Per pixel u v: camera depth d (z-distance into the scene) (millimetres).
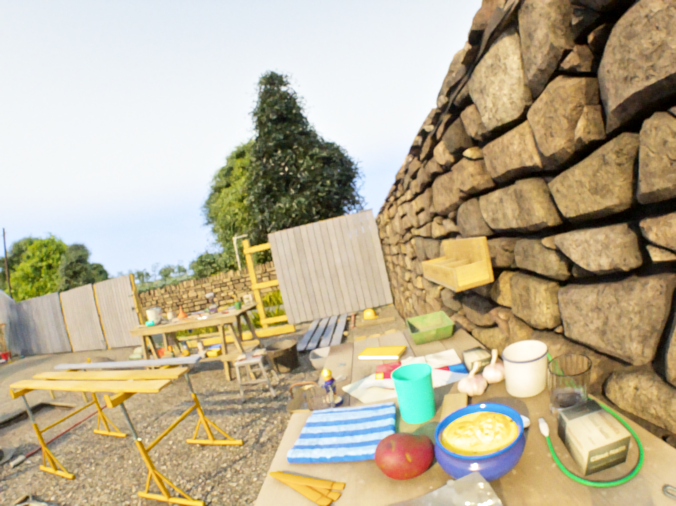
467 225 1053
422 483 309
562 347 537
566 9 297
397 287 4288
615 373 381
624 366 370
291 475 363
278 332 4899
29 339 6070
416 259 2486
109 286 5834
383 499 295
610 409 288
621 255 329
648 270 320
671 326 267
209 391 2741
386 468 311
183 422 2043
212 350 3253
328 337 4005
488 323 1023
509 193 719
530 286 650
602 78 284
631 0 194
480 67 609
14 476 962
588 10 252
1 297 6140
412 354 1004
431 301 2065
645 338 296
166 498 1041
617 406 374
